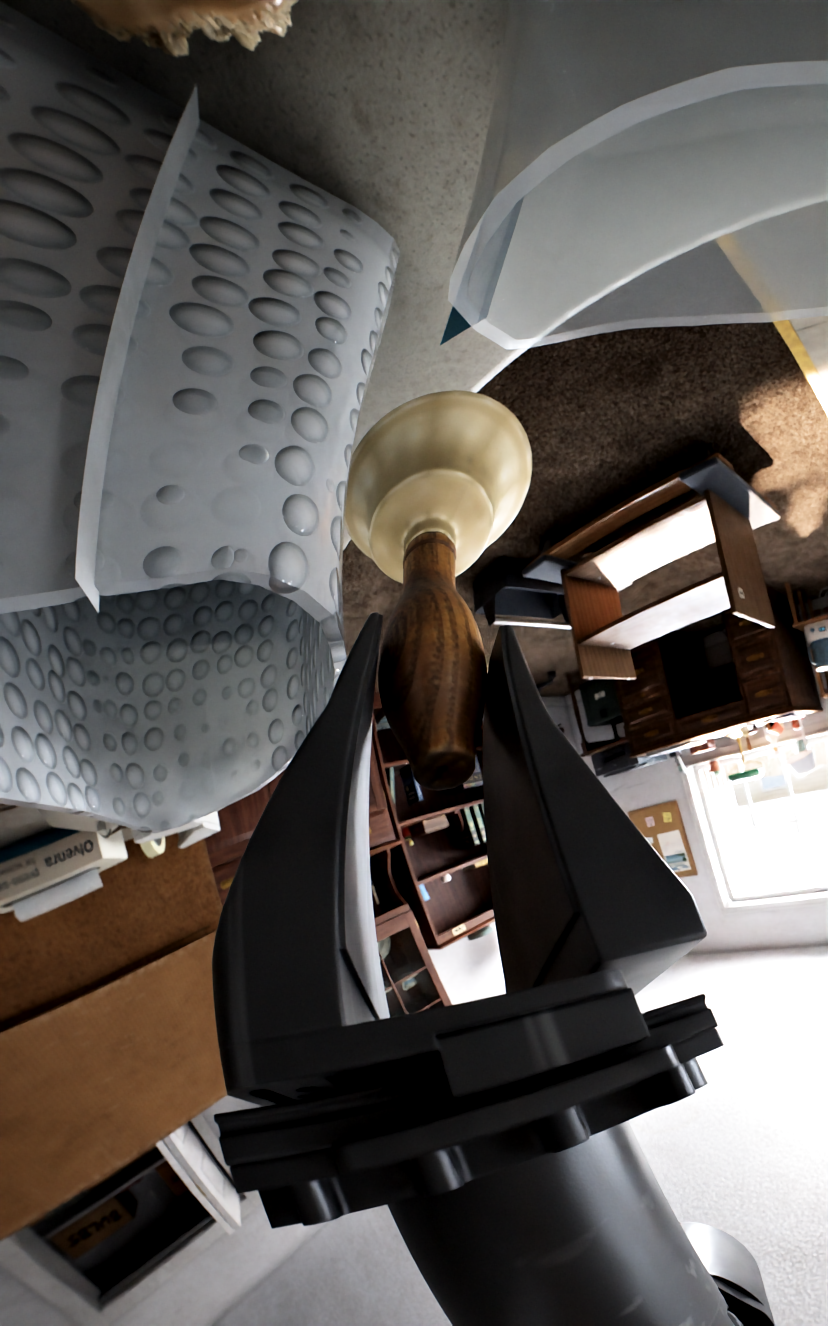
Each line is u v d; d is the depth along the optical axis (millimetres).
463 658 75
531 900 78
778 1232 1303
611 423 788
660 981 3527
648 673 2637
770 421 953
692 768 3487
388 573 97
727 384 758
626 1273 56
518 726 73
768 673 2448
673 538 1262
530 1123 56
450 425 85
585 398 661
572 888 66
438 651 70
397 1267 983
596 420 755
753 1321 97
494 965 2681
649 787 3576
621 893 71
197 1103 236
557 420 699
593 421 754
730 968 3513
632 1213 65
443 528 91
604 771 3155
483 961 2606
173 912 274
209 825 297
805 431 1031
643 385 684
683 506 1097
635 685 2685
